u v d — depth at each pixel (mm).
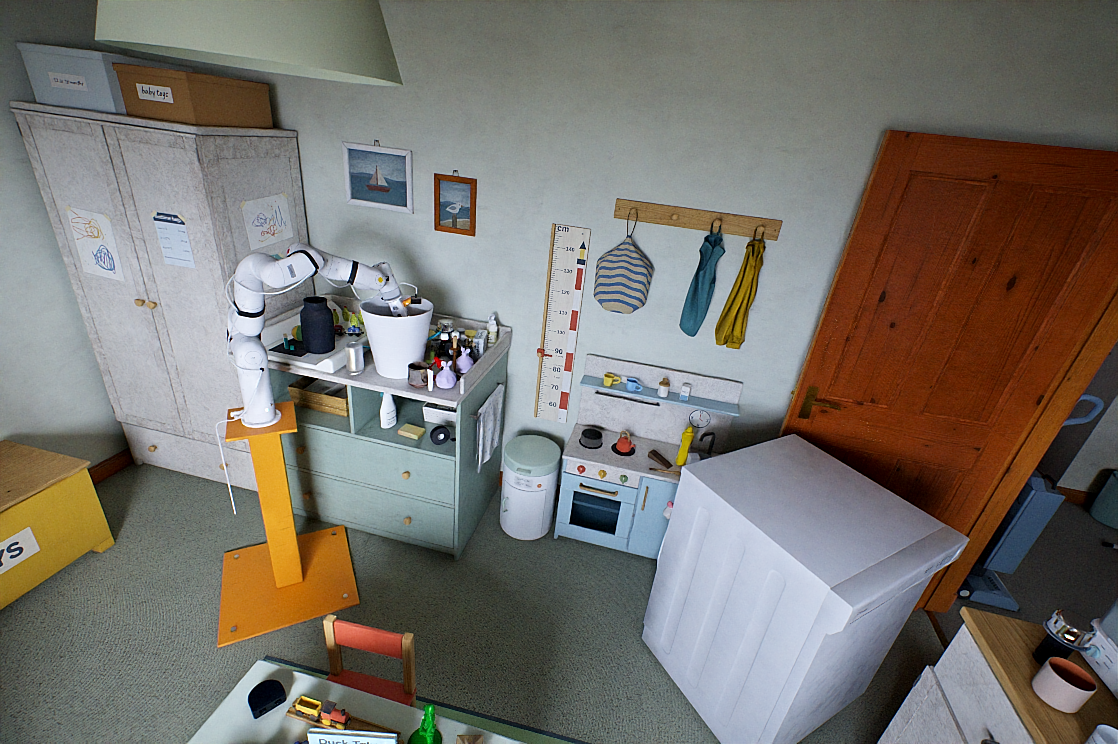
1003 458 2048
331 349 2184
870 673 1869
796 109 1902
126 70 1920
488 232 2362
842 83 1840
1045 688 1123
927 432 2064
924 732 1410
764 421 2436
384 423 2287
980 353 1913
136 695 1753
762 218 2064
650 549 2482
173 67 2194
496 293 2479
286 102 2328
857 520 1606
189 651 1905
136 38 463
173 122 1934
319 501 2464
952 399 2002
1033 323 1837
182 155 1935
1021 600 2583
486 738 1271
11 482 1964
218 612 2057
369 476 2320
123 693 1755
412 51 2119
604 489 2397
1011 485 2126
